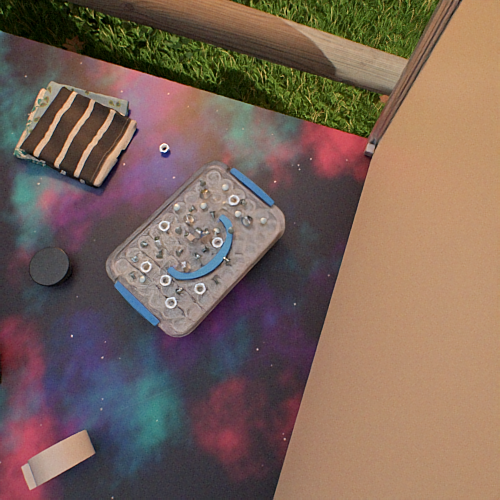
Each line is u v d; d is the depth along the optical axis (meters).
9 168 0.851
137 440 0.712
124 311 0.772
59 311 0.772
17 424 0.720
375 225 0.577
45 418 0.722
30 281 0.788
